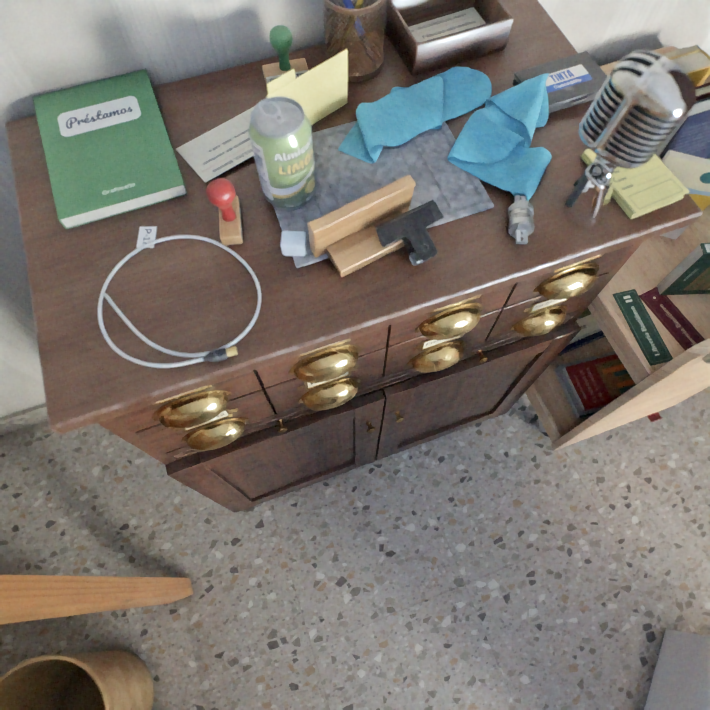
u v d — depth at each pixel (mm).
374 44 683
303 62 710
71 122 669
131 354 560
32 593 659
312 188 610
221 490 1042
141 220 630
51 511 1368
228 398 695
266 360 562
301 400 795
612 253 720
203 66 738
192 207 637
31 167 663
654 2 928
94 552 1327
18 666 970
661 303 966
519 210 600
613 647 1239
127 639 1250
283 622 1262
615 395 1302
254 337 567
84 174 635
